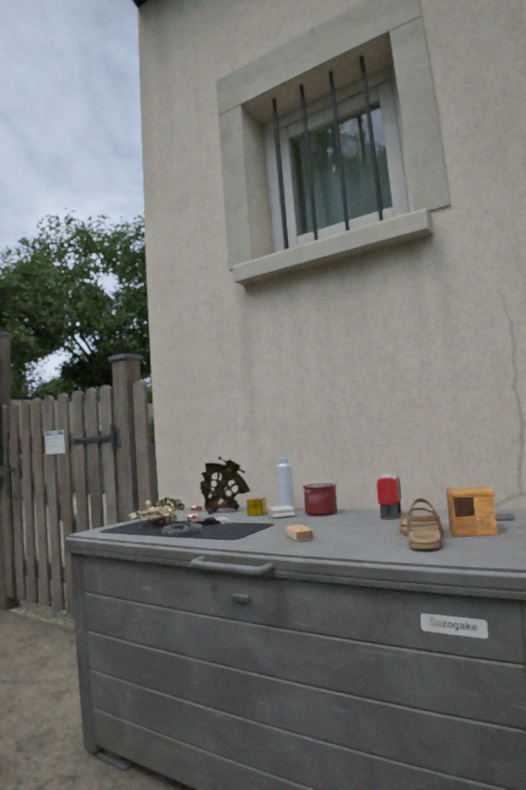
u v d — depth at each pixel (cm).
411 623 85.6
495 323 135.8
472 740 78.9
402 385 150.0
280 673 99.8
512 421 132.6
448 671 81.7
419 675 84.4
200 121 199.3
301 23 174.0
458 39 142.9
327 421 163.4
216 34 196.5
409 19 150.8
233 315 186.3
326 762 93.3
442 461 142.6
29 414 259.7
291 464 170.4
